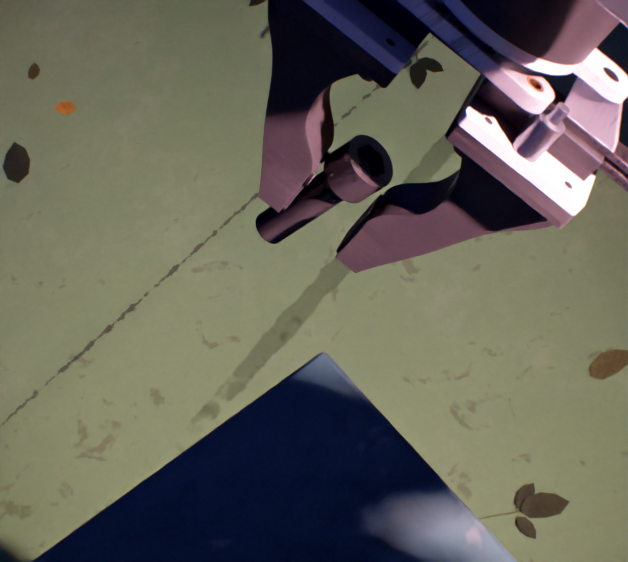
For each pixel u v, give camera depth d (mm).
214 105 1969
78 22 2104
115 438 1701
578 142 408
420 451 1625
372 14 406
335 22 397
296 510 748
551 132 394
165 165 1923
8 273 1866
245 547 742
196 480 768
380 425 768
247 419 784
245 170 1896
